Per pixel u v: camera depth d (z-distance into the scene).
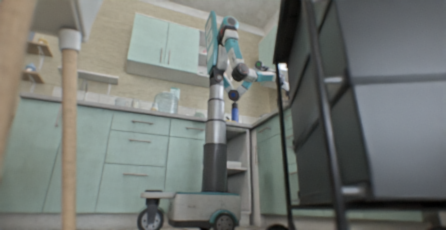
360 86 0.343
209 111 1.628
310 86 0.570
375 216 1.078
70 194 0.520
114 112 1.878
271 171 1.907
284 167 0.756
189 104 2.757
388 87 0.338
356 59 0.359
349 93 0.353
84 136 1.745
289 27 0.750
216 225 1.219
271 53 2.704
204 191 1.420
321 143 0.498
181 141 1.997
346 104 0.365
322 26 0.467
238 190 2.282
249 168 2.162
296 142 0.738
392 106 0.327
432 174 0.292
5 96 0.223
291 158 1.695
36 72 2.100
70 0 0.496
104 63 2.554
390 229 1.056
